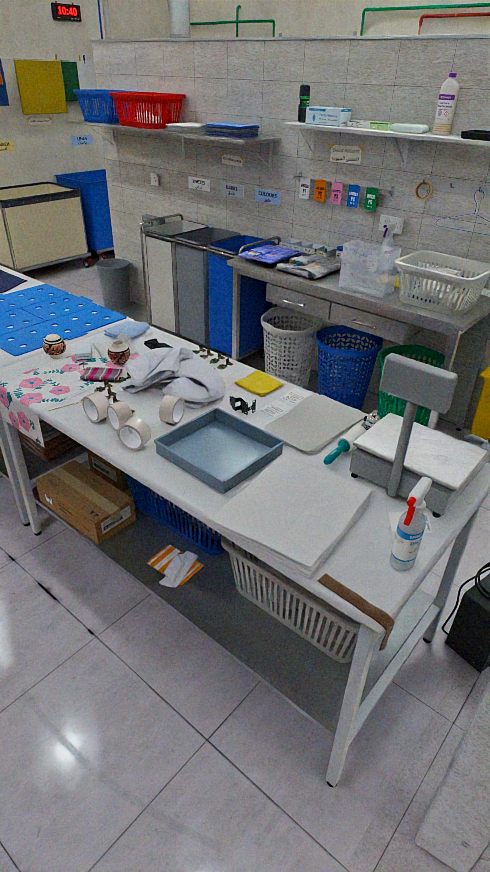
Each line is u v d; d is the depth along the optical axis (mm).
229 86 3540
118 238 4921
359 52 2939
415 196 3013
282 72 3267
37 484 2384
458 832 1417
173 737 1811
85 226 5947
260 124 3508
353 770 1738
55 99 5455
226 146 3749
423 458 1529
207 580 2088
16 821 1599
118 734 1815
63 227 5602
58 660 2035
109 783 1690
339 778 1687
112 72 4145
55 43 5458
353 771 1736
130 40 3898
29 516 2510
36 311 2633
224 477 1601
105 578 2366
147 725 1842
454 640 2082
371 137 3084
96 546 2222
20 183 5722
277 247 3474
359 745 1804
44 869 1506
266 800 1661
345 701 1440
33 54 5343
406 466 1501
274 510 1431
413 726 1860
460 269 3066
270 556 1341
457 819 1393
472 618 1972
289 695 1711
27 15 5173
